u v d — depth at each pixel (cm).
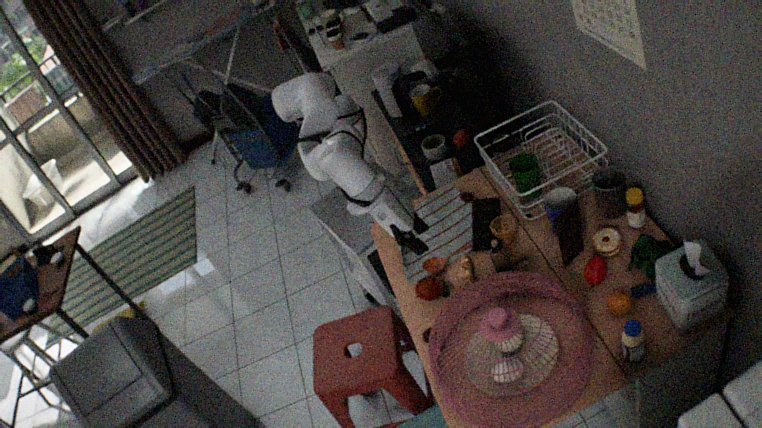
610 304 108.7
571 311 116.2
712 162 89.7
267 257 290.3
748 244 87.9
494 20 175.7
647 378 105.0
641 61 98.6
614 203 125.7
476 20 195.8
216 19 364.7
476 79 162.3
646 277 114.3
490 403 97.6
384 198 119.9
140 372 153.0
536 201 141.0
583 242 128.3
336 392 158.7
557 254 128.9
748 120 73.3
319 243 282.8
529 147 156.9
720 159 86.5
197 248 321.4
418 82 231.8
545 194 141.2
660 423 123.3
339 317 241.5
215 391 197.2
